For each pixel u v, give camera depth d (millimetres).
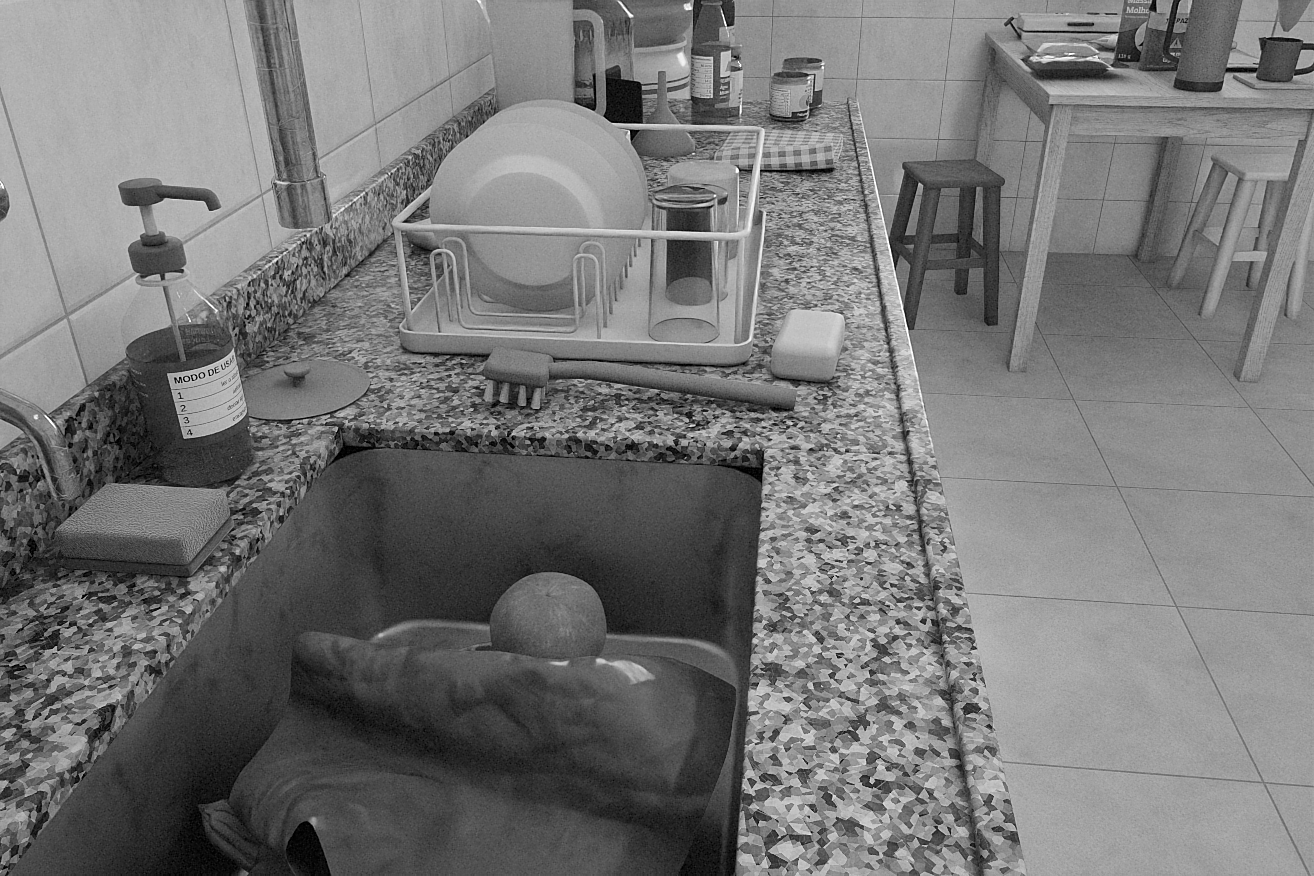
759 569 664
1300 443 2609
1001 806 488
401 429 834
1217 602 2056
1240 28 3451
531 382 845
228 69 914
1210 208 3383
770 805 498
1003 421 2721
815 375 891
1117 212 3781
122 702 569
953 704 551
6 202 550
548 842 620
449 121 1488
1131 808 1612
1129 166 3700
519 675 614
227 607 682
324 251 1080
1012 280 3627
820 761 522
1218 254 3254
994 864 460
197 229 879
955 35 3563
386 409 861
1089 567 2160
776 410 855
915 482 744
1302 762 1692
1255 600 2061
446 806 631
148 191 674
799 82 1759
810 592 643
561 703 611
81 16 722
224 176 917
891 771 516
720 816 728
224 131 913
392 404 869
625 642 891
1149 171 3700
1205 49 2563
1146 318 3321
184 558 654
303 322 1025
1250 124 2609
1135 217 3782
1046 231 2779
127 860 580
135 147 790
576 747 614
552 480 842
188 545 655
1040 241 2793
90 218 743
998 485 2445
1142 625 1996
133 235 793
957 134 3716
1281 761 1694
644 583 873
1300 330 3229
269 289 969
